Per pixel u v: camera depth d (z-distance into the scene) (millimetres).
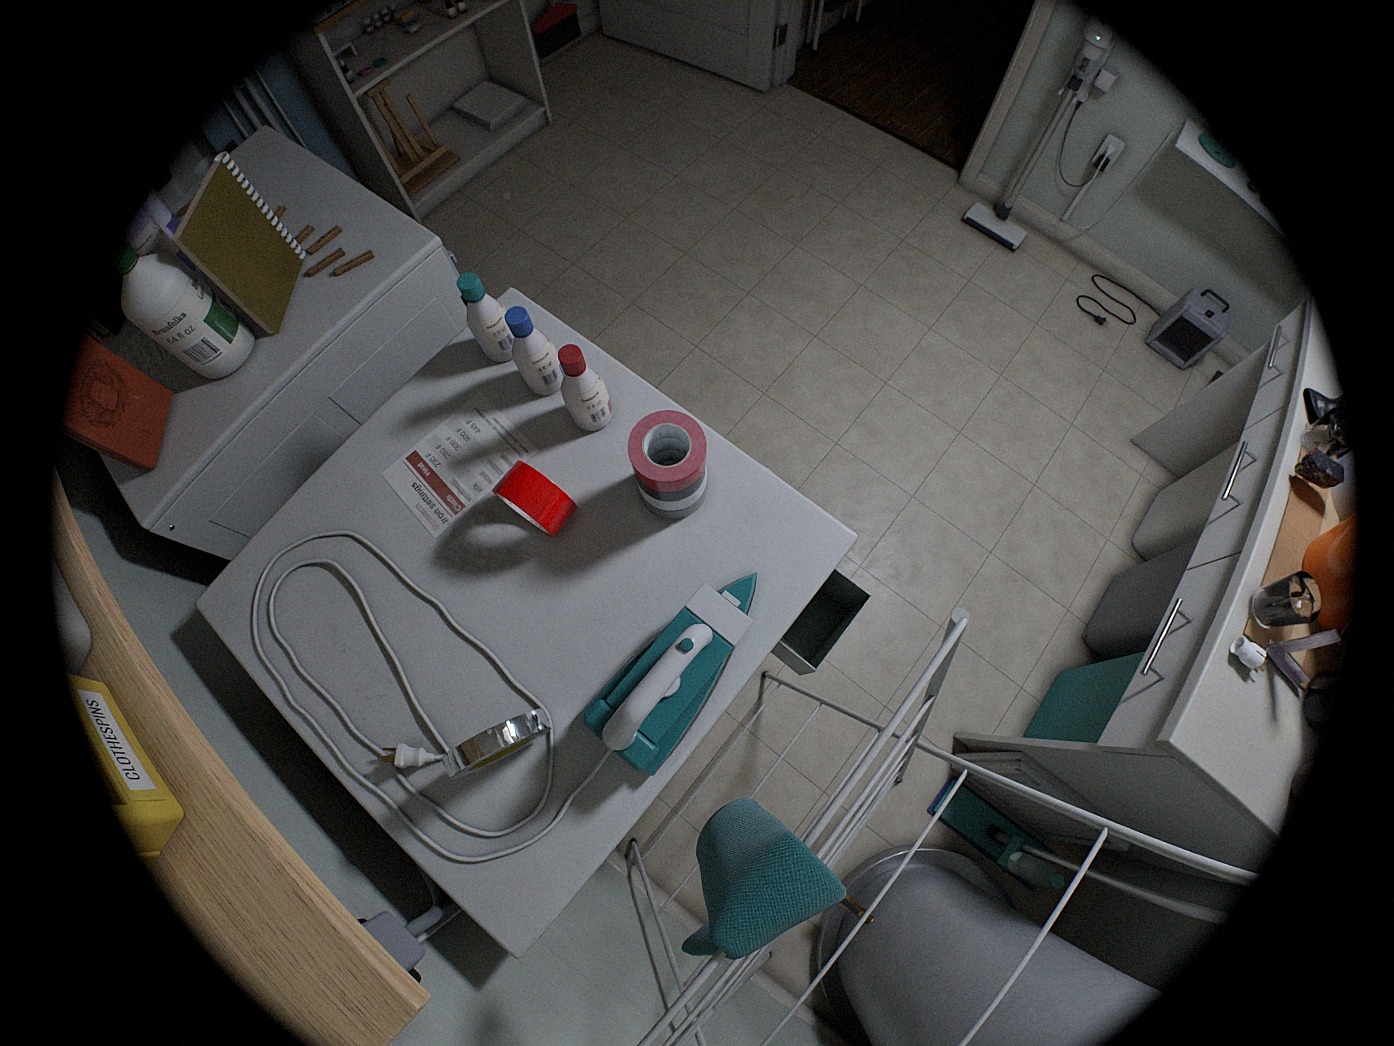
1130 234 1923
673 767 684
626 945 1075
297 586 750
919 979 983
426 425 822
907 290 2072
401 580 753
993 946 945
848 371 1967
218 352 806
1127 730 904
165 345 746
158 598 849
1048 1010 701
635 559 761
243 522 954
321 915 287
